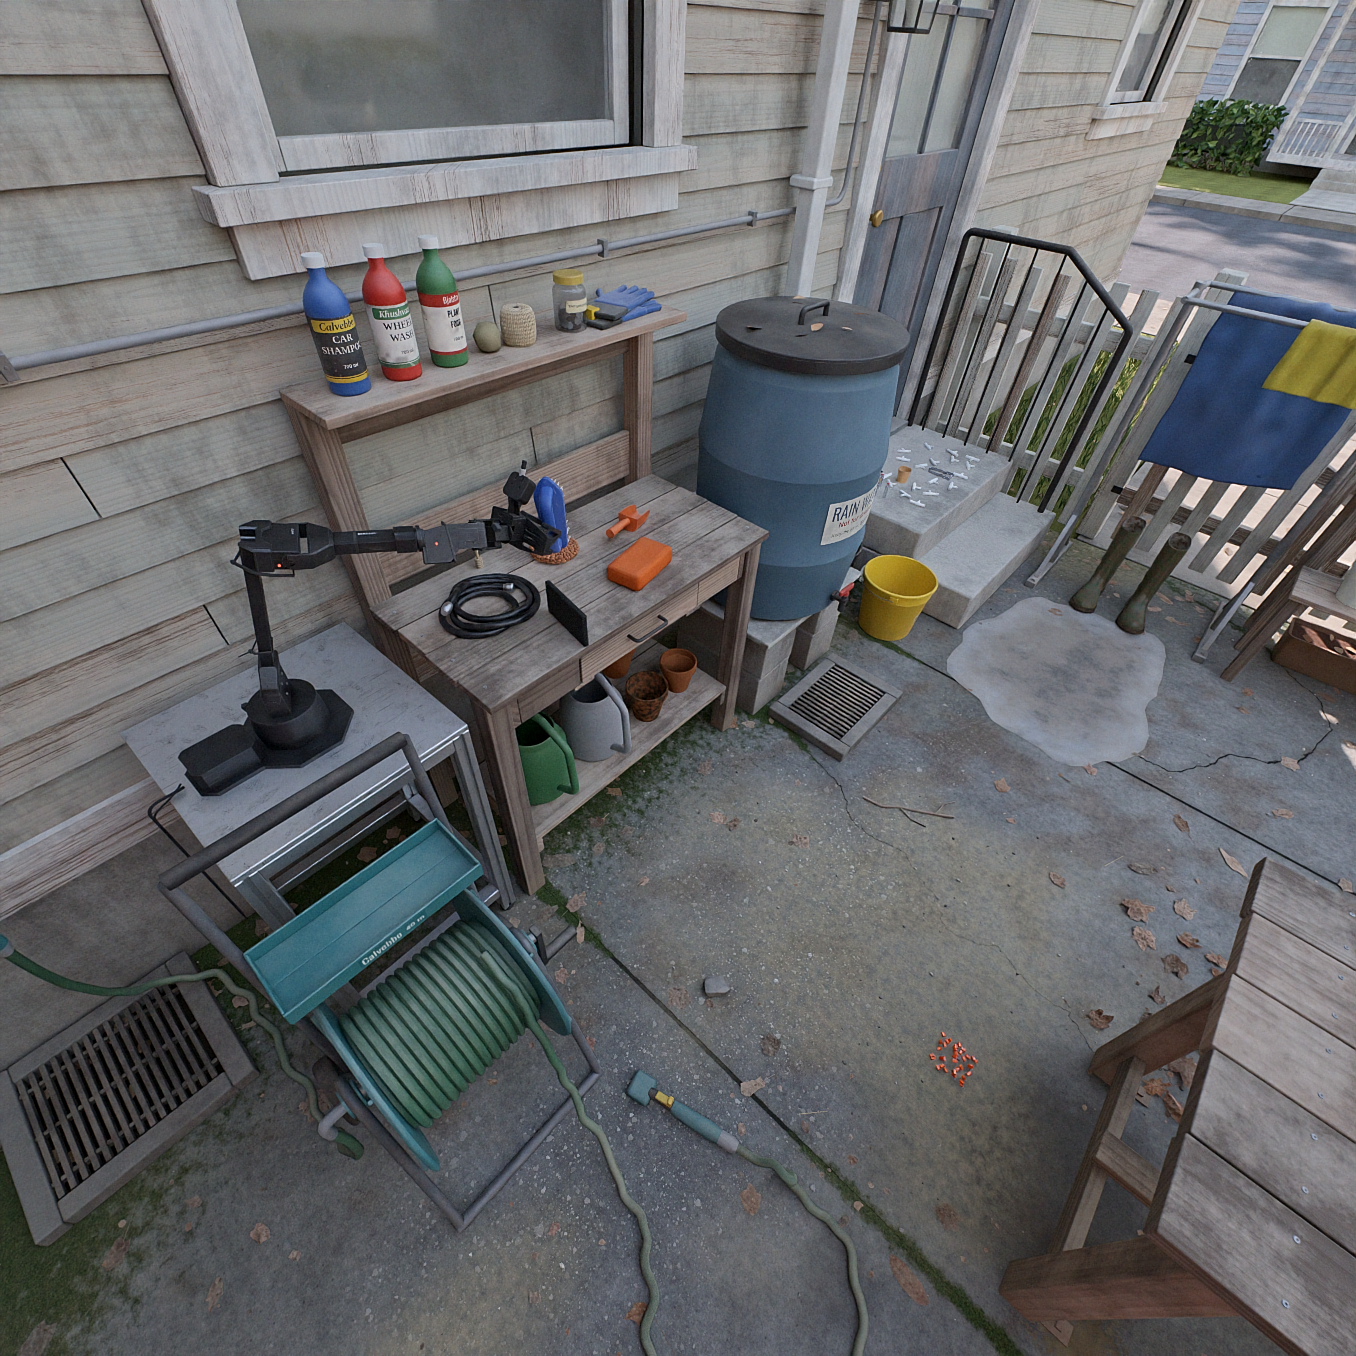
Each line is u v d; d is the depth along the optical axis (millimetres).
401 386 1264
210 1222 1401
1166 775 2380
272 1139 1507
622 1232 1419
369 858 2009
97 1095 1514
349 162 1215
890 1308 1353
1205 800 2308
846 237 2351
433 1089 1188
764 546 2017
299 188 1088
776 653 2345
